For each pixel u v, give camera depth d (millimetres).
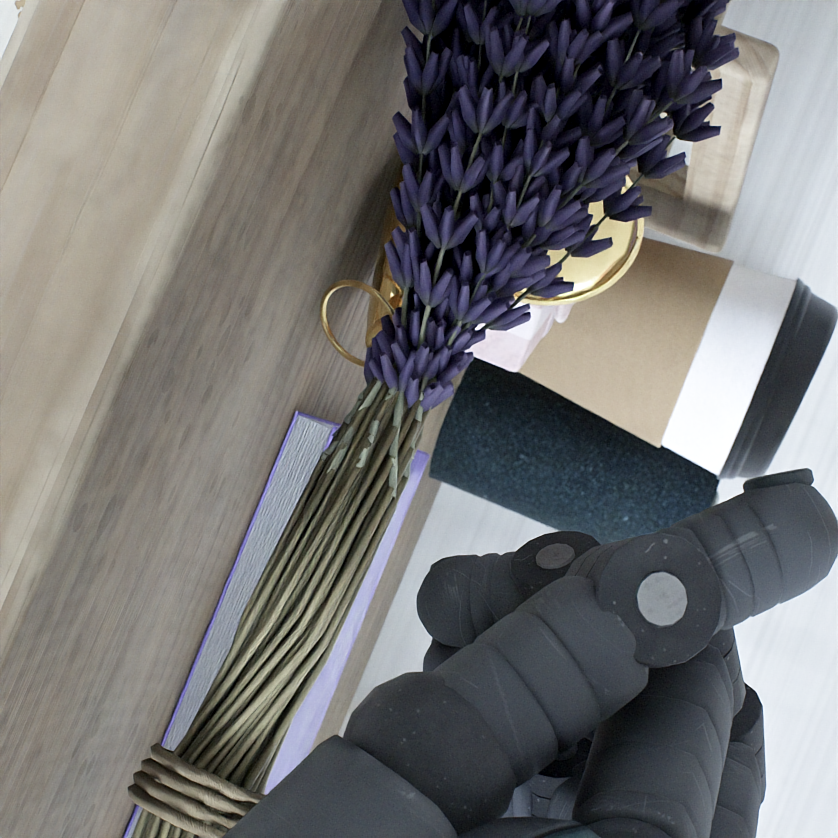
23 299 282
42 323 281
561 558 281
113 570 317
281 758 520
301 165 332
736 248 723
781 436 561
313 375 413
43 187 283
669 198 604
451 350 346
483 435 650
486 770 226
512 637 233
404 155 351
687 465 643
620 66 337
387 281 387
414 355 344
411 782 224
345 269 402
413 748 225
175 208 281
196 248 291
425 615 287
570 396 588
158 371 297
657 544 237
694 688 249
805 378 556
